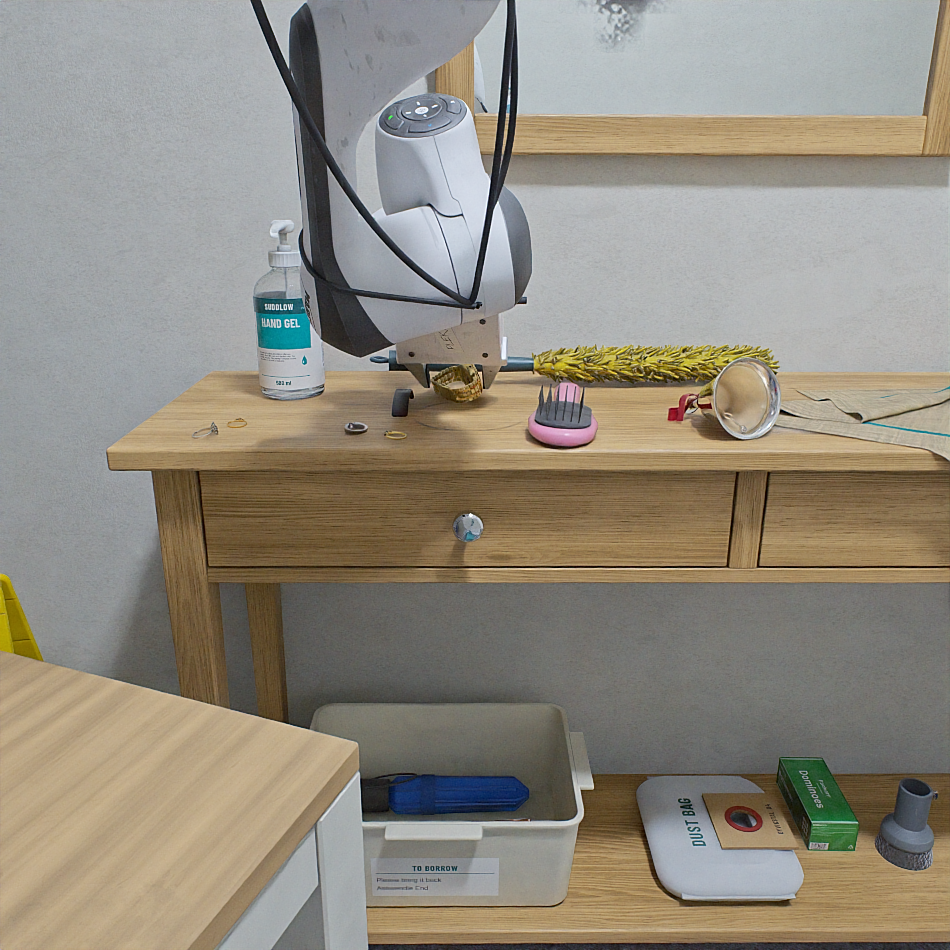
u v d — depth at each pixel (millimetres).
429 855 1002
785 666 1266
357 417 884
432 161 646
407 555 842
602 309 1097
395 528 833
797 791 1172
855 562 848
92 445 1149
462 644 1250
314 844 381
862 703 1288
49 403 1130
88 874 328
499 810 1173
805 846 1135
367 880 1017
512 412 905
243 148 1032
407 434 826
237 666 1259
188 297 1088
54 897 318
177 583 845
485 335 853
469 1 485
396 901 1031
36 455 1153
